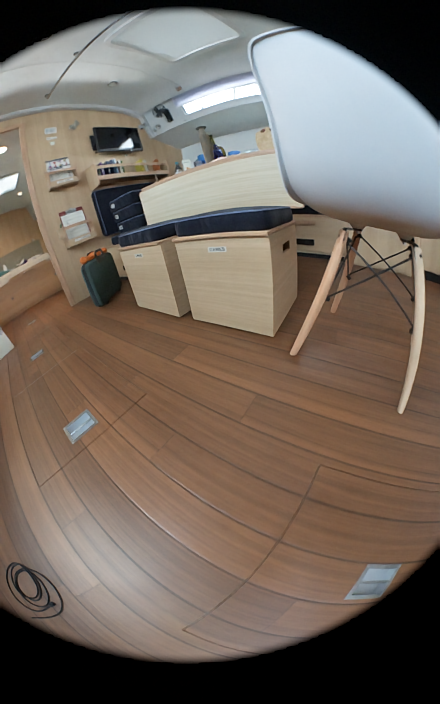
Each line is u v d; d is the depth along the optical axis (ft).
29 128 2.289
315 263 4.073
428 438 0.627
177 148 6.302
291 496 0.891
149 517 0.965
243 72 1.936
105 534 0.848
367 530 0.440
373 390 1.265
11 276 6.320
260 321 2.198
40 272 7.303
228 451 1.300
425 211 0.361
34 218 10.695
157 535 0.847
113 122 4.027
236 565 0.595
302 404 1.445
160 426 1.613
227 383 1.858
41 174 3.381
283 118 0.611
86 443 1.557
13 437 1.657
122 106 3.644
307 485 0.912
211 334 2.587
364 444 0.953
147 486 1.171
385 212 0.617
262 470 1.109
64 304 5.796
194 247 2.201
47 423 1.815
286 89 0.396
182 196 3.482
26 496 1.045
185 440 1.456
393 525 0.334
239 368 1.982
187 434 1.499
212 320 2.696
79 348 3.080
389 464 0.720
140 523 0.929
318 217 3.674
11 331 5.329
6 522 0.742
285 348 2.049
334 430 1.156
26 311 7.104
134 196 4.235
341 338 1.918
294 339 2.128
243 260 1.913
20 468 1.304
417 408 0.886
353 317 2.151
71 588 0.382
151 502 1.062
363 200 0.675
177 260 2.751
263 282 1.908
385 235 2.675
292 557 0.536
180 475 1.214
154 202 3.973
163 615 0.293
